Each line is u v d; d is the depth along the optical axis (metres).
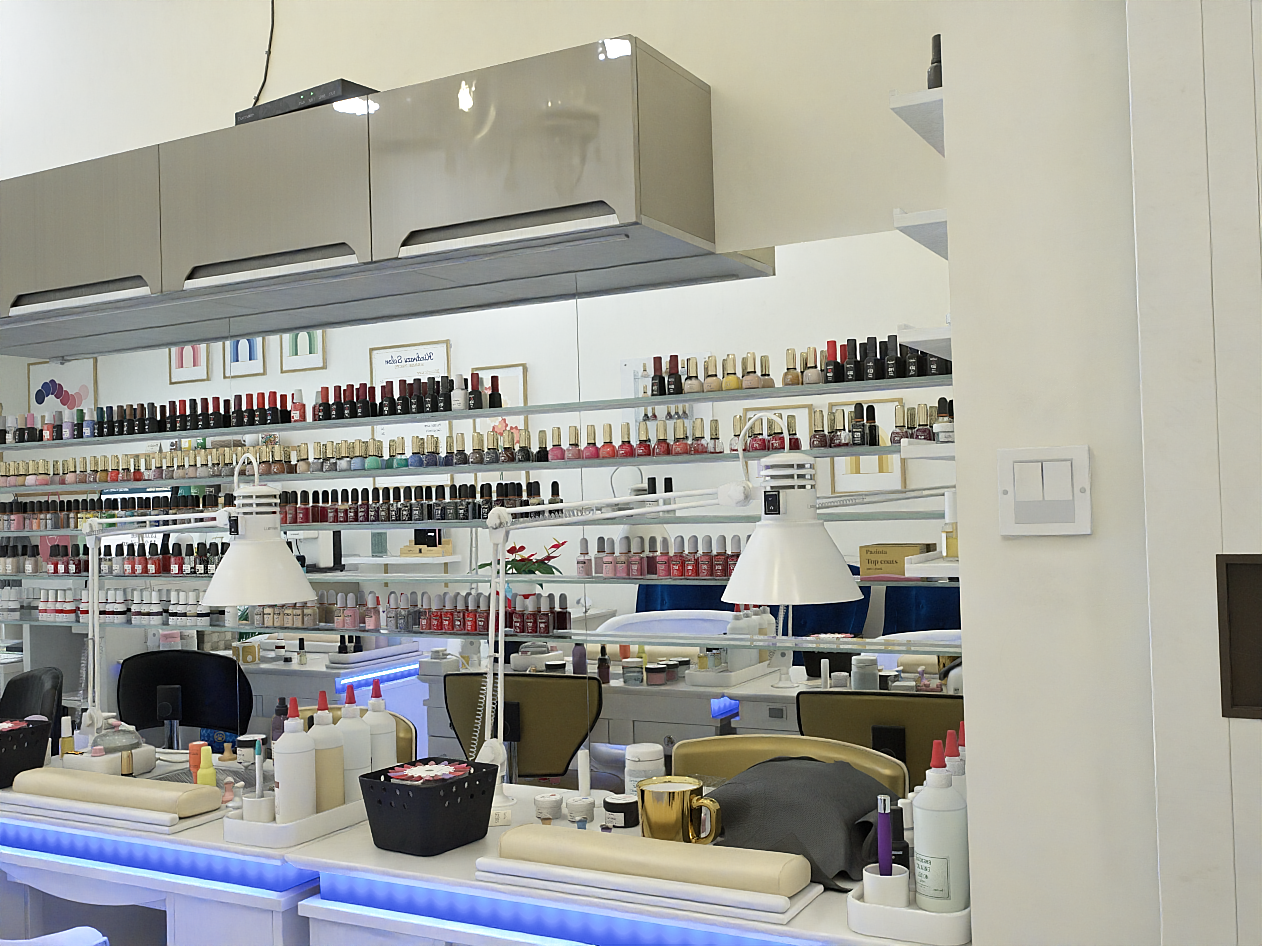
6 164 3.452
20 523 3.356
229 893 1.730
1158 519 1.102
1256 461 1.065
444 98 2.323
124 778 1.945
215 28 3.067
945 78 1.245
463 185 2.302
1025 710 1.206
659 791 1.570
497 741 1.908
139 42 3.197
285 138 2.513
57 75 3.350
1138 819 1.157
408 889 1.607
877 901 1.318
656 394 2.418
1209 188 1.083
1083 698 1.181
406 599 2.721
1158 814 1.101
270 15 2.980
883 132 2.259
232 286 2.622
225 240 2.593
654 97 2.206
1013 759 1.211
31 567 3.315
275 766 1.740
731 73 2.403
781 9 2.355
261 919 1.715
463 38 2.708
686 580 2.437
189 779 2.157
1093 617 1.177
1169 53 1.099
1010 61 1.215
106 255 2.768
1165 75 1.100
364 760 1.845
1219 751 1.078
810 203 2.326
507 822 1.791
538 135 2.223
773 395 2.341
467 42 2.703
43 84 3.378
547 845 1.511
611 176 2.151
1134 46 1.112
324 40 2.898
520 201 2.241
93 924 2.174
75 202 2.818
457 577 2.701
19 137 3.425
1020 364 1.209
